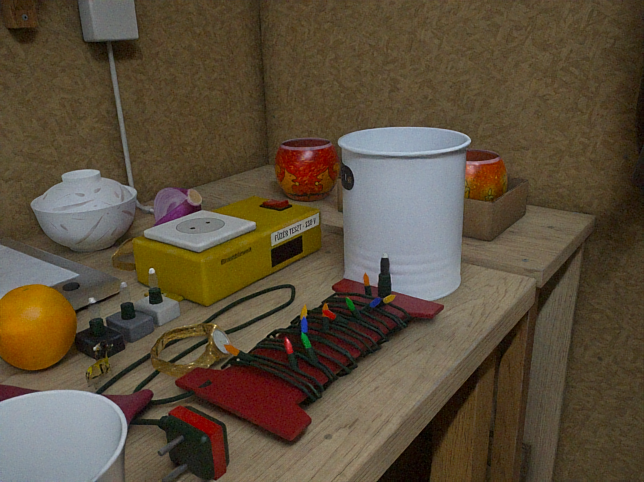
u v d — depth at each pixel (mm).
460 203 581
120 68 862
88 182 722
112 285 606
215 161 1045
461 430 664
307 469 376
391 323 516
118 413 271
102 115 853
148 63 898
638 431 878
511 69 832
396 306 530
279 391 427
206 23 972
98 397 283
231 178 1060
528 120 839
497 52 836
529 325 687
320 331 491
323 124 1051
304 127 1078
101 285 598
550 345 904
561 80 797
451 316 559
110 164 878
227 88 1035
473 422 651
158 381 471
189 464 369
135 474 376
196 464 364
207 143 1022
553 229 771
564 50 784
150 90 910
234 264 606
